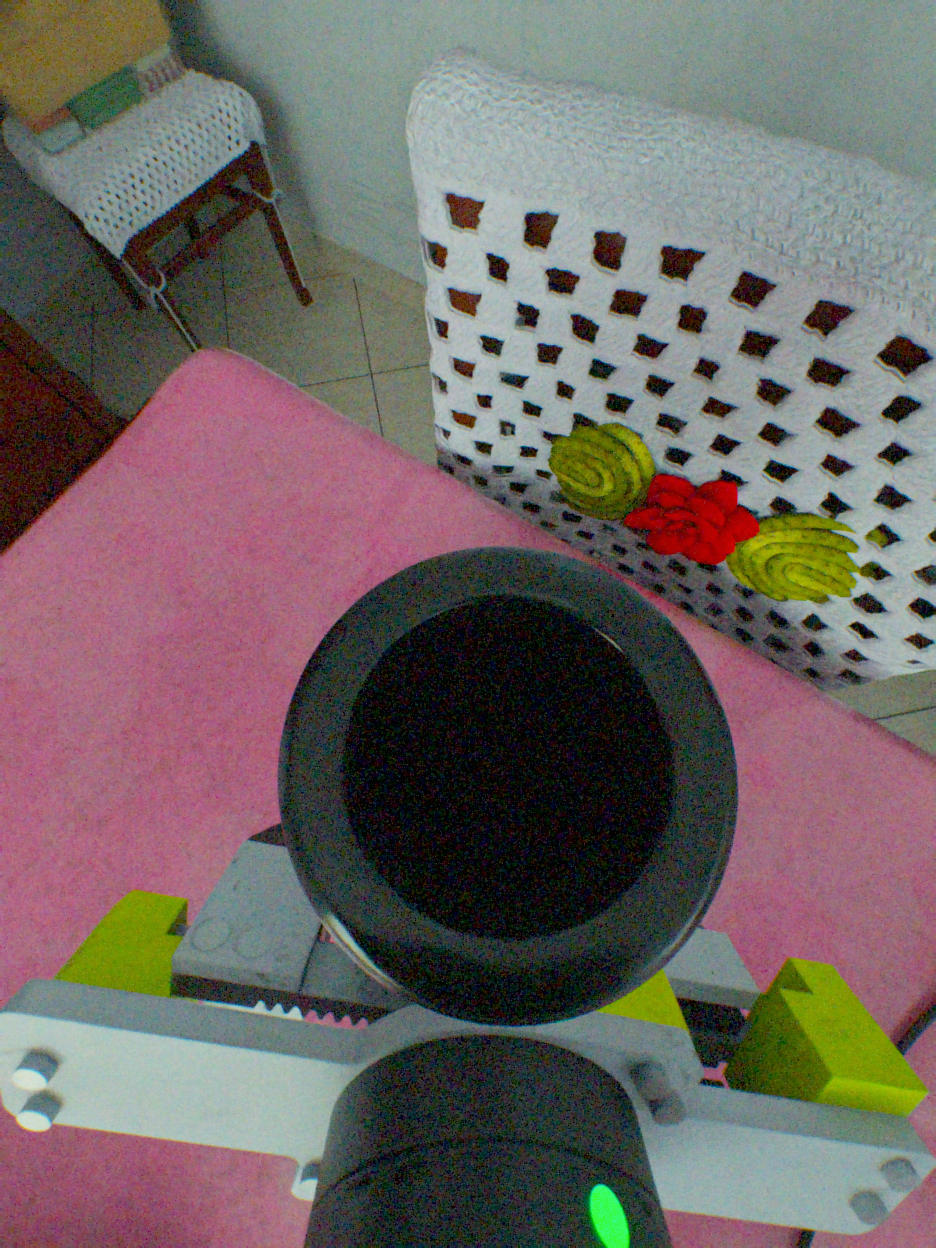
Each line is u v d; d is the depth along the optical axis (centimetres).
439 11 80.6
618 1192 5.8
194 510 36.5
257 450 37.3
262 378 37.6
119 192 91.0
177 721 32.4
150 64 93.5
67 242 131.6
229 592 35.0
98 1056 7.2
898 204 17.3
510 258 23.6
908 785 29.4
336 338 138.9
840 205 17.8
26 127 90.2
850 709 30.5
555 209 21.3
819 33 60.5
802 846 29.5
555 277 25.2
